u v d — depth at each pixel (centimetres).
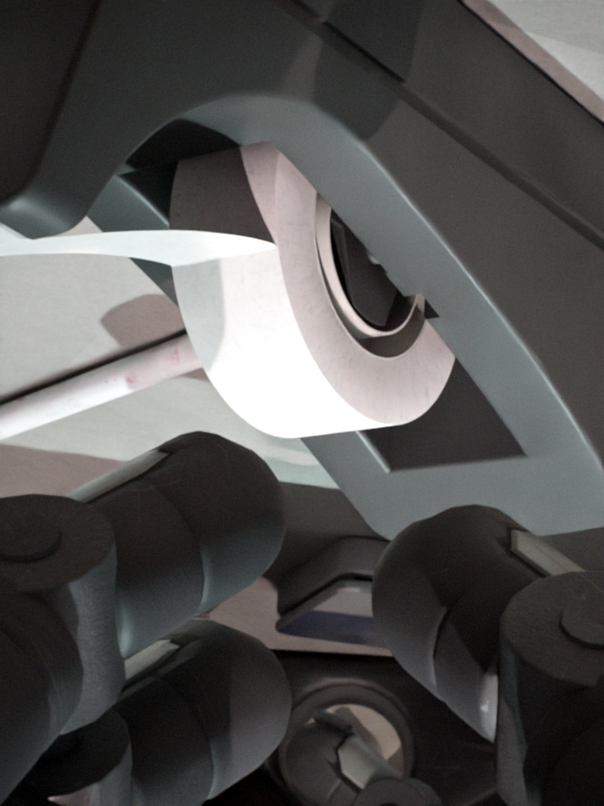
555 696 17.0
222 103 24.9
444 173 28.0
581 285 31.1
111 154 22.7
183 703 19.0
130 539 17.4
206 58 23.9
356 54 26.5
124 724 18.5
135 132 23.0
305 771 42.3
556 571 18.5
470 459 32.8
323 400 28.4
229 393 28.9
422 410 30.2
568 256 30.7
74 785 17.7
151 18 23.1
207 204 28.1
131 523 17.5
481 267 28.8
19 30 23.0
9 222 22.3
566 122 31.5
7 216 22.1
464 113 28.5
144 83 23.1
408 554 19.1
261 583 67.7
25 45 22.8
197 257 27.9
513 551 18.8
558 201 30.6
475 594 18.3
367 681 77.4
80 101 22.2
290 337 27.7
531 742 17.1
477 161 28.6
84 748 18.2
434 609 18.6
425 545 19.0
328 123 26.0
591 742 16.4
